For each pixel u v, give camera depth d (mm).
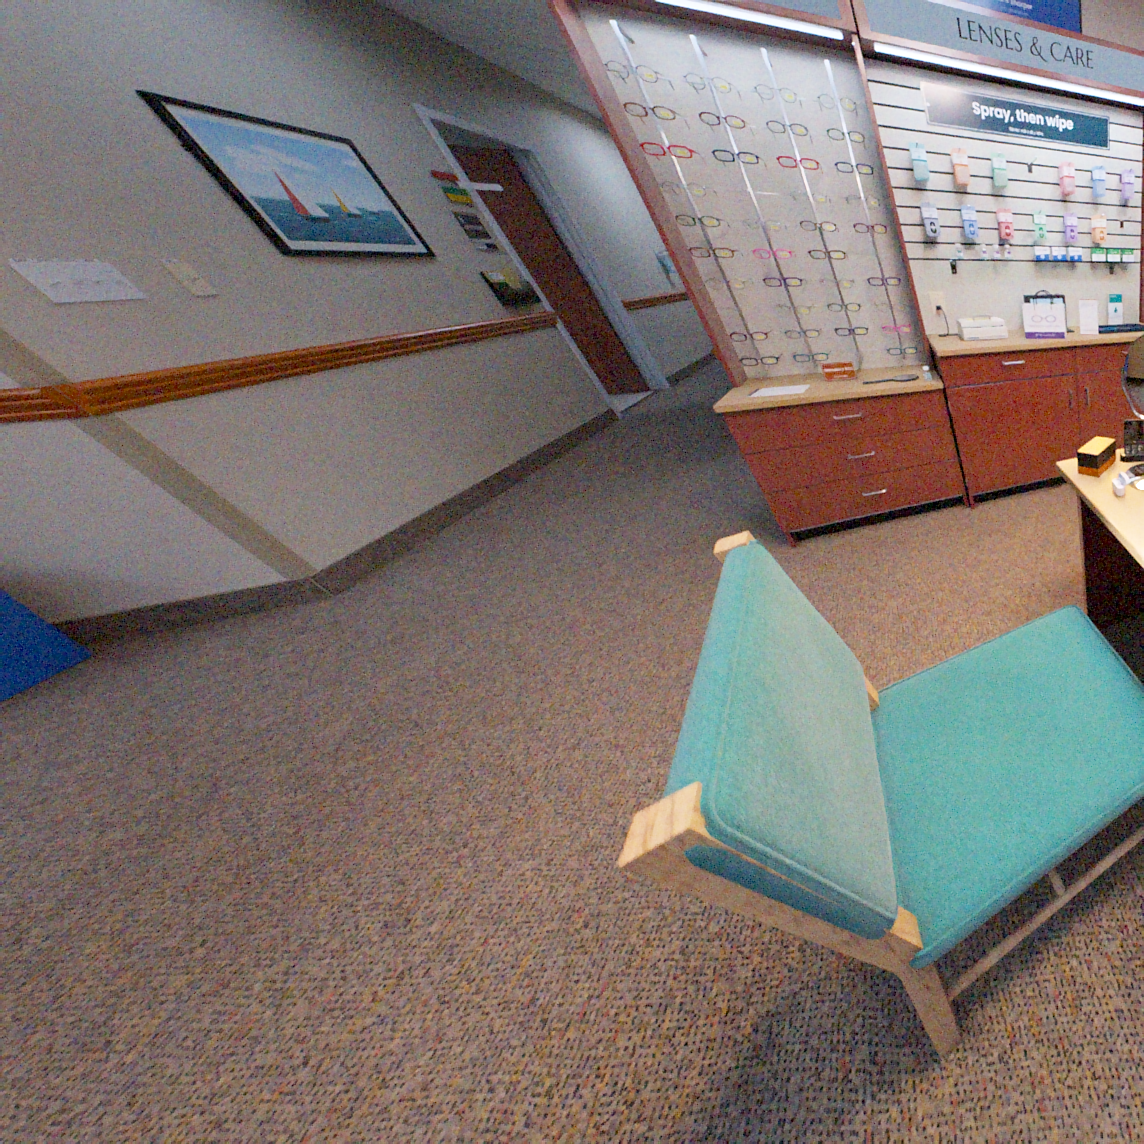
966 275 2162
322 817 999
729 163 1617
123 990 761
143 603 1451
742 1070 692
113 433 1290
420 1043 713
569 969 789
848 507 1977
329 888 887
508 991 765
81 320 1287
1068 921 854
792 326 1924
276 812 1007
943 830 610
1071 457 2416
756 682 403
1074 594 1701
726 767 324
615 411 3479
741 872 314
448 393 2262
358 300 1983
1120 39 2056
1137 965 801
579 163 3917
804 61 1593
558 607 1608
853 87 1683
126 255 1396
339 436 1791
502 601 1633
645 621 1550
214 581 1501
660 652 1429
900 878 572
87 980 771
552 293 3683
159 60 1579
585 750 1141
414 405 2092
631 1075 687
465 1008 747
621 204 4433
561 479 2542
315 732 1176
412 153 2417
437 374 2234
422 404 2128
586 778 1079
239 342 1587
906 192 1903
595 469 2667
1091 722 762
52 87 1345
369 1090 672
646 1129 645
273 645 1438
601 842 961
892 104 1755
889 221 1921
